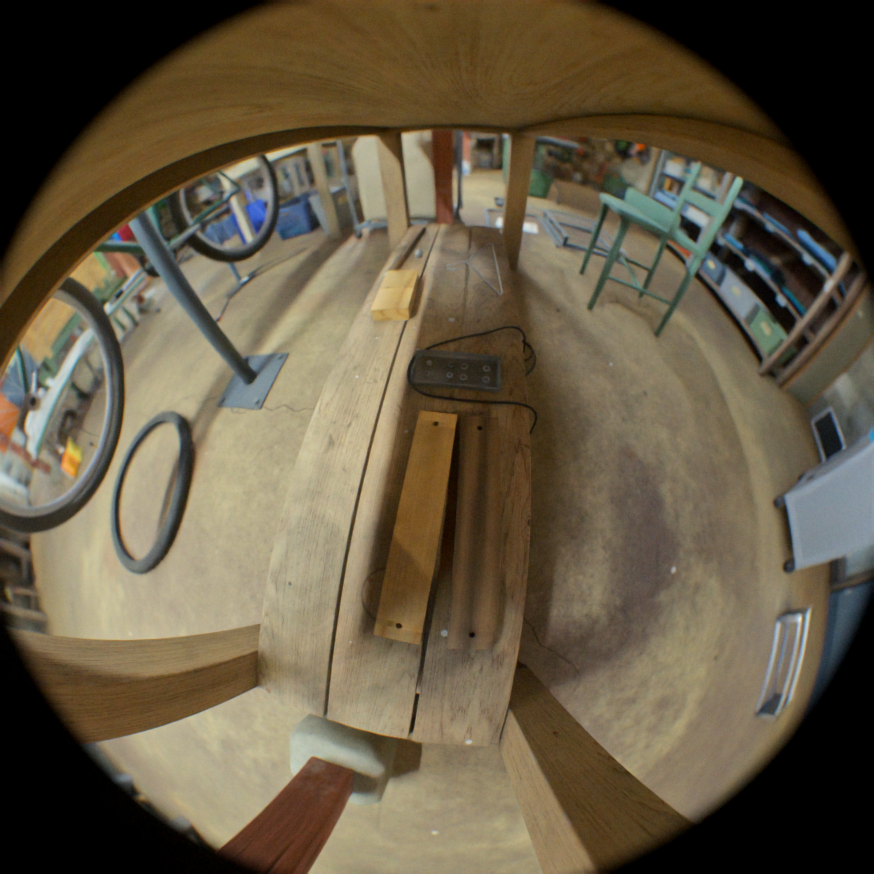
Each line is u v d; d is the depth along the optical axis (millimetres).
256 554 513
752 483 483
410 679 265
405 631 286
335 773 176
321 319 886
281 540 362
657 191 1222
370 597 324
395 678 266
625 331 813
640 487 542
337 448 433
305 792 107
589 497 545
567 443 611
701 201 318
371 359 522
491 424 419
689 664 287
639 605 410
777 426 571
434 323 566
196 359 883
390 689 257
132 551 477
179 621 399
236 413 709
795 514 282
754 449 540
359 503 389
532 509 544
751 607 287
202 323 492
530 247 1142
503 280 652
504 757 167
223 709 289
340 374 509
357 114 184
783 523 367
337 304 925
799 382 525
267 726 292
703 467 543
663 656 328
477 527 347
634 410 647
